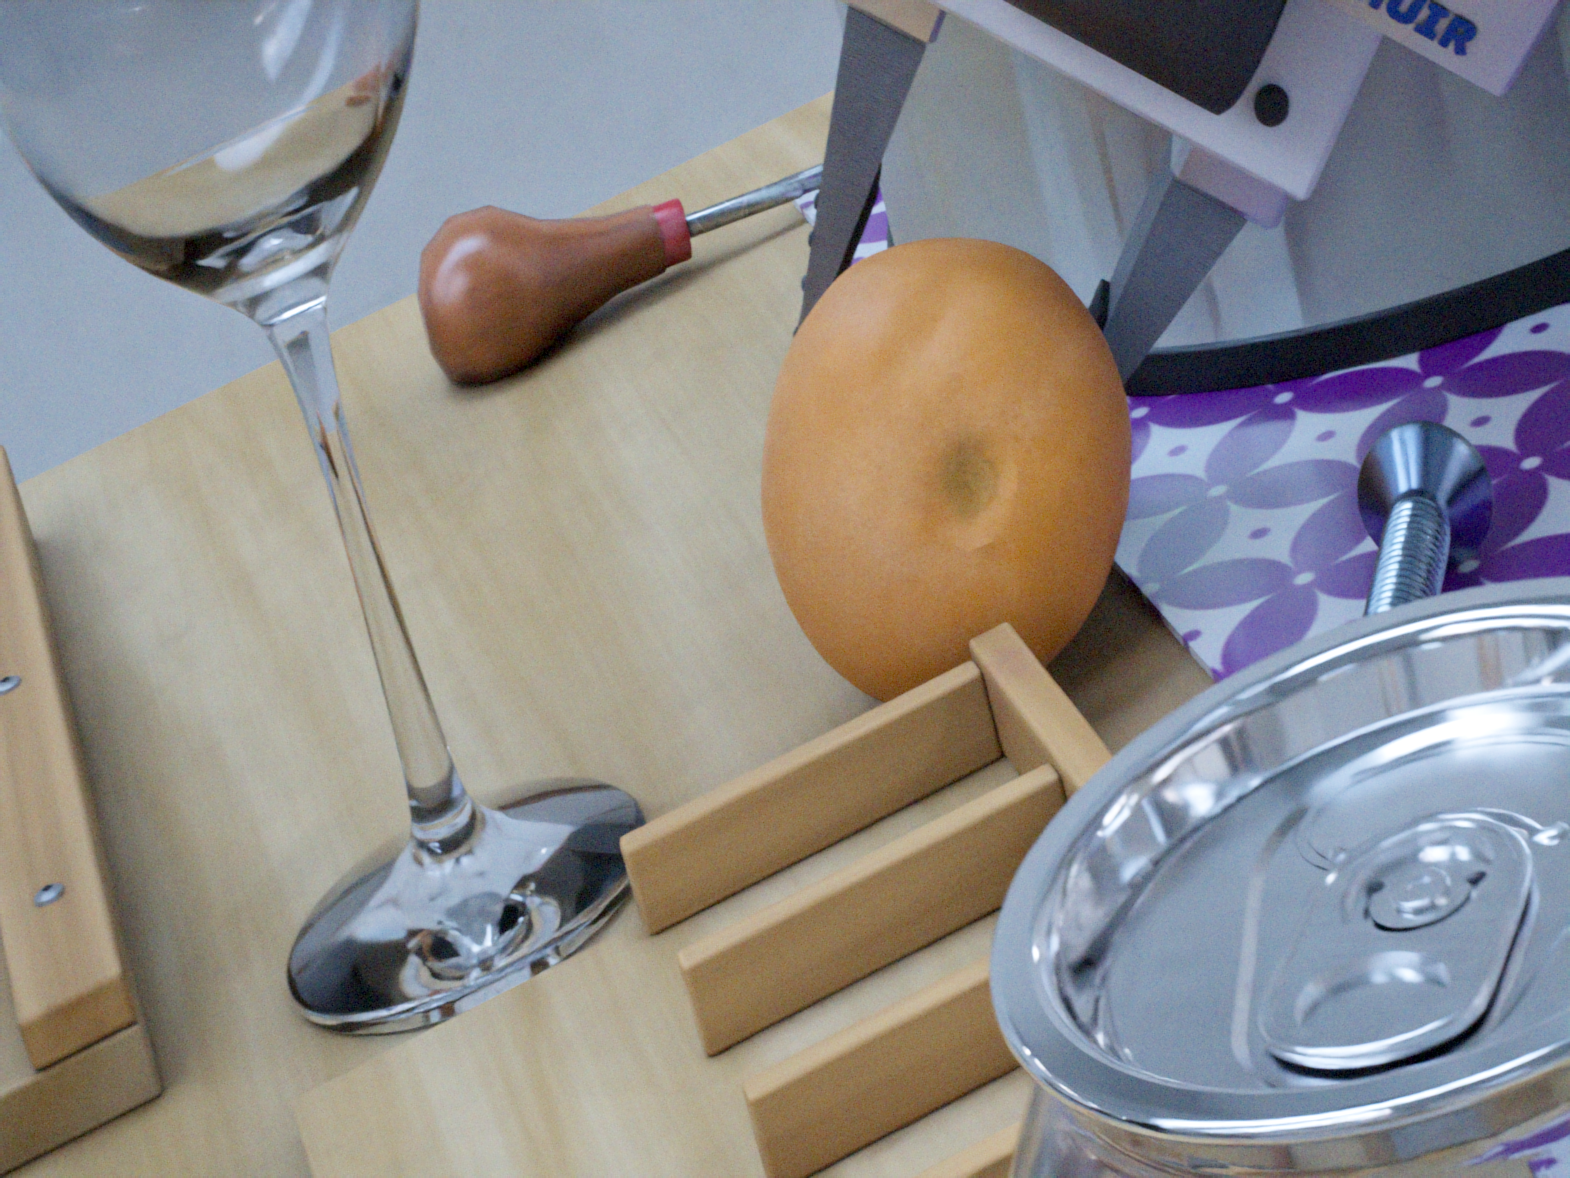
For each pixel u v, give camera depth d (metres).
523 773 0.807
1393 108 0.804
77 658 0.936
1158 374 0.841
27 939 0.766
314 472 0.979
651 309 0.990
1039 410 0.731
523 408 0.966
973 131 0.855
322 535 0.945
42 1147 0.746
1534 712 0.303
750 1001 0.678
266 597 0.926
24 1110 0.744
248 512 0.973
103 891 0.773
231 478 0.995
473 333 0.975
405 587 0.903
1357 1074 0.273
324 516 0.954
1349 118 0.807
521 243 0.980
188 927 0.803
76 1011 0.742
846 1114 0.638
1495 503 0.753
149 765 0.873
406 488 0.951
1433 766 0.302
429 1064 0.711
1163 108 0.732
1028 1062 0.279
